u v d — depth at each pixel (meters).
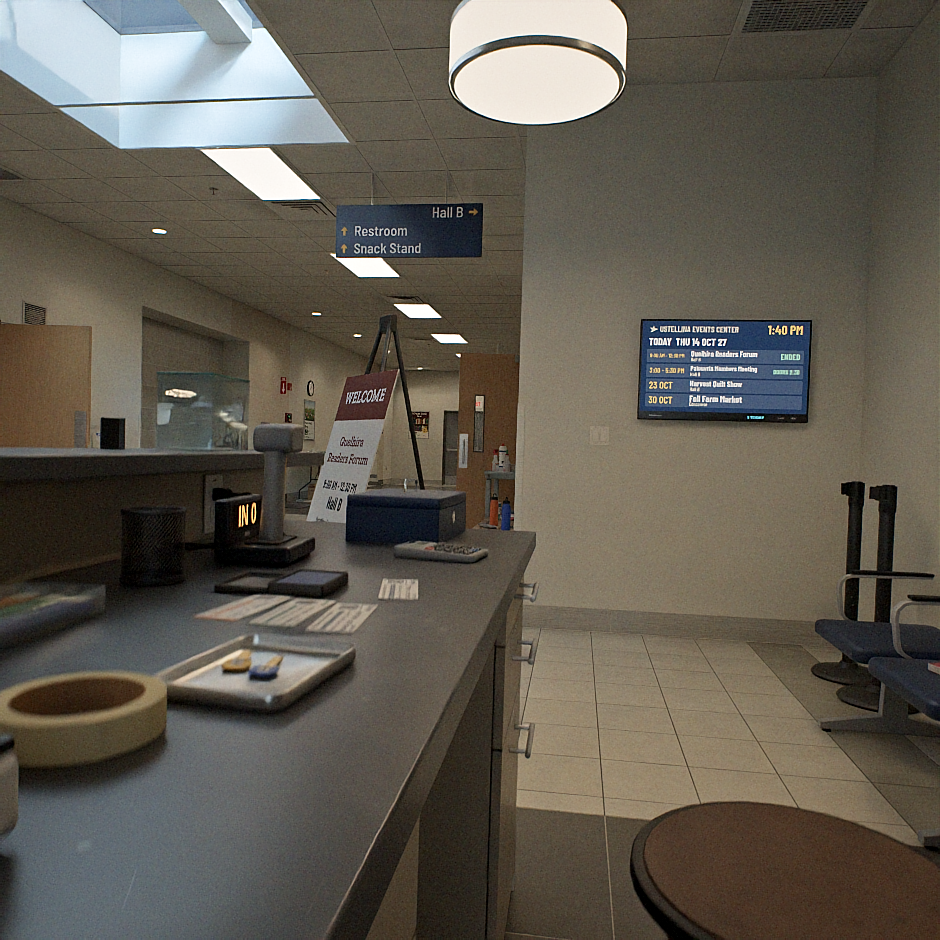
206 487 1.459
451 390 21.873
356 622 0.814
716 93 4.467
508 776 1.522
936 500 3.458
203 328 11.128
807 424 4.442
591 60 2.417
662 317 4.544
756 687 3.622
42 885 0.324
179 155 5.886
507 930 1.737
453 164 5.900
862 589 4.303
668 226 4.525
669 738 2.939
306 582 0.965
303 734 0.500
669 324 4.465
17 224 7.245
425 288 10.560
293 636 0.752
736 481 4.507
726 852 0.845
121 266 8.900
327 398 16.357
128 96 5.756
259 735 0.496
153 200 7.021
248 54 5.614
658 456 4.568
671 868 0.809
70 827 0.372
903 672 2.364
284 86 5.581
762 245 4.452
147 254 9.093
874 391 4.229
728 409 4.430
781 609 4.490
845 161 4.376
